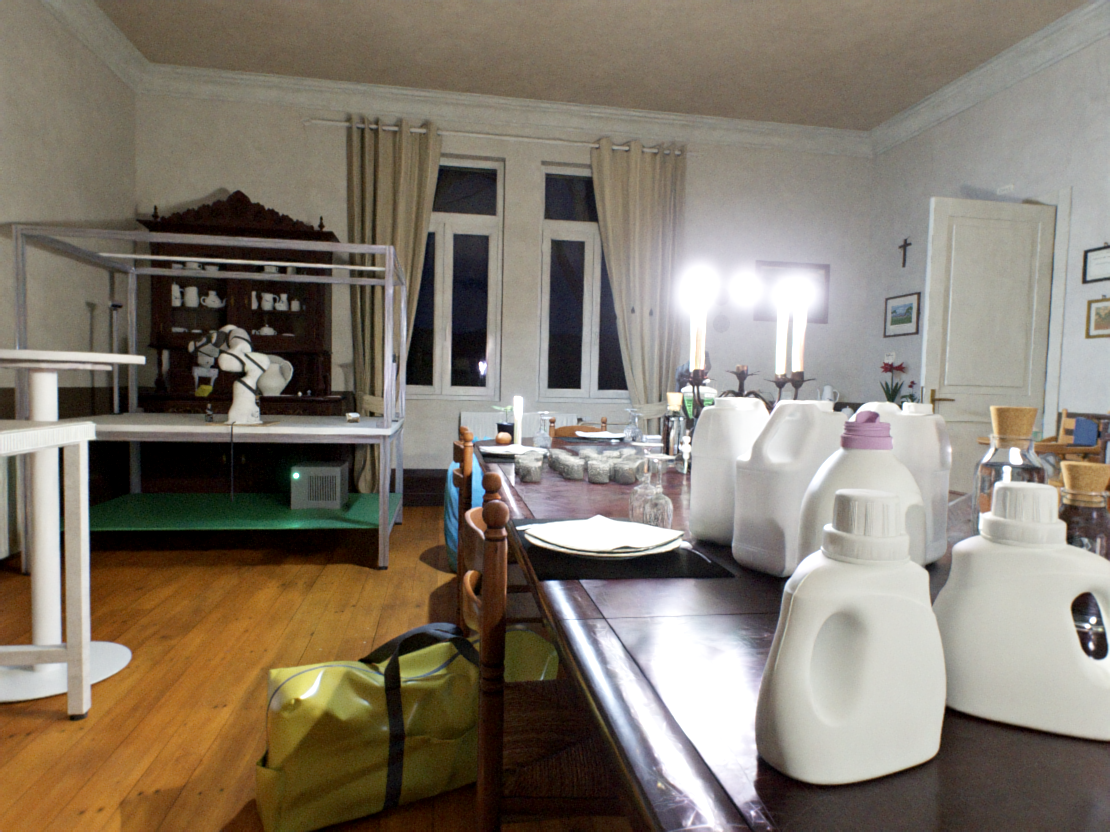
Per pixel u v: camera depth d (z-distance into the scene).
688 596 0.938
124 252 5.171
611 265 5.798
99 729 2.029
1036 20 4.277
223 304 5.286
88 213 4.639
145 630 2.828
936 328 4.338
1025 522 0.592
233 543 4.356
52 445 1.886
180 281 5.403
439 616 3.087
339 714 1.585
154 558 3.950
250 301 5.168
